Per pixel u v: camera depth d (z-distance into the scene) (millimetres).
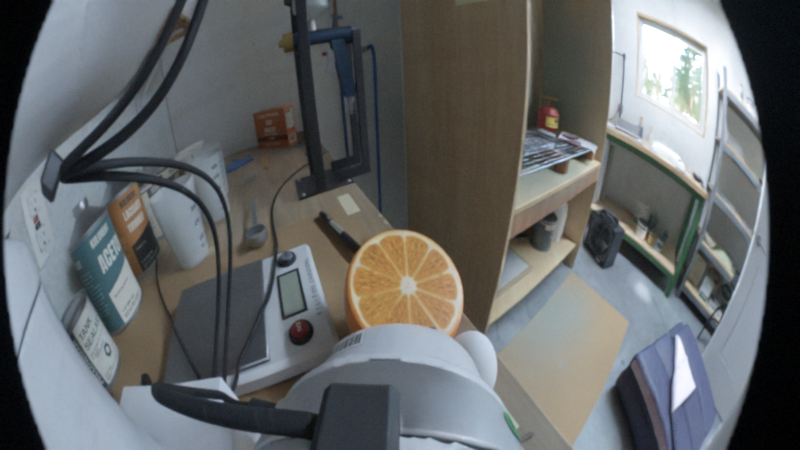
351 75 450
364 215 407
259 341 194
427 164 1150
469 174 897
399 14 979
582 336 1079
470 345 153
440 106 942
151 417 75
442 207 1125
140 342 203
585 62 997
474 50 685
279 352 192
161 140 617
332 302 270
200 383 101
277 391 189
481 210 883
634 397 597
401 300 178
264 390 188
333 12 857
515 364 1068
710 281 564
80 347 94
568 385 898
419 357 54
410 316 172
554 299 1327
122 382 149
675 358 484
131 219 277
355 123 536
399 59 1081
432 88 953
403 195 1419
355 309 169
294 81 916
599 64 909
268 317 221
